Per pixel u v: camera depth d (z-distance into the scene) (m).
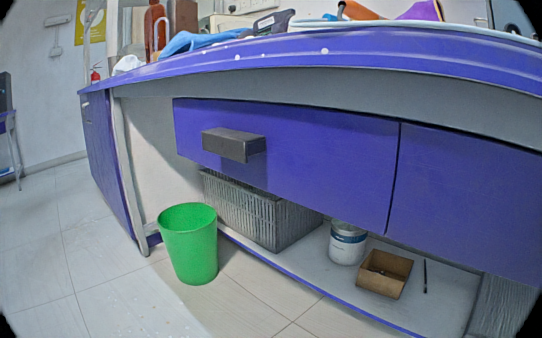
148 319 0.762
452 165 0.183
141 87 0.618
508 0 0.155
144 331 0.708
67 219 1.367
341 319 0.771
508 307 0.424
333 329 0.734
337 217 0.286
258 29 0.356
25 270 0.846
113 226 1.337
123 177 0.972
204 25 0.824
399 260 0.718
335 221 0.824
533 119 0.118
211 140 0.363
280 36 0.224
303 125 0.289
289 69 0.283
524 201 0.135
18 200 1.566
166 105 1.084
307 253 0.885
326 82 0.255
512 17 0.161
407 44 0.149
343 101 0.247
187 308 0.834
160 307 0.825
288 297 0.893
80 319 0.688
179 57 0.359
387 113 0.218
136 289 0.899
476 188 0.169
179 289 0.925
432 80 0.179
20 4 1.507
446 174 0.189
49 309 0.681
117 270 0.994
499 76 0.108
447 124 0.180
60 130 2.395
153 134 1.074
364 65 0.178
